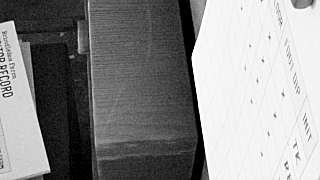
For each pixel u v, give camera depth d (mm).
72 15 2059
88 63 818
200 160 716
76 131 957
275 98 315
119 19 699
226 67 441
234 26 405
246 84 381
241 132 406
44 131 790
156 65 668
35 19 2059
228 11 421
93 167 742
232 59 419
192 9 699
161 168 678
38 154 735
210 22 492
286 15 286
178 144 636
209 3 492
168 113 639
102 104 642
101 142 620
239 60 397
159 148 639
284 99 299
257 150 364
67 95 820
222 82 458
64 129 792
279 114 310
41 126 793
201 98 528
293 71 281
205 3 608
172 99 647
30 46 856
